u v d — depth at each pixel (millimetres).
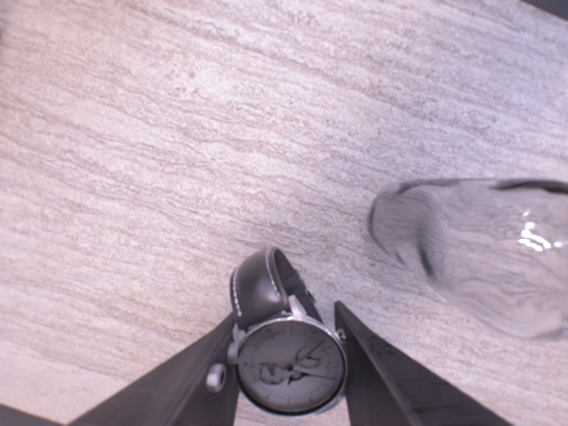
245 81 106
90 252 121
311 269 120
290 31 102
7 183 116
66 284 124
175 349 129
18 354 132
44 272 123
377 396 53
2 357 133
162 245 119
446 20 100
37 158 113
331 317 124
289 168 112
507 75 104
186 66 106
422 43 102
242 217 116
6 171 115
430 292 121
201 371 53
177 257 120
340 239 117
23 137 112
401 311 123
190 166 113
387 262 119
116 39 104
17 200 117
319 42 103
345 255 118
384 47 103
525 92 105
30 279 124
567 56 102
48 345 130
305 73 105
